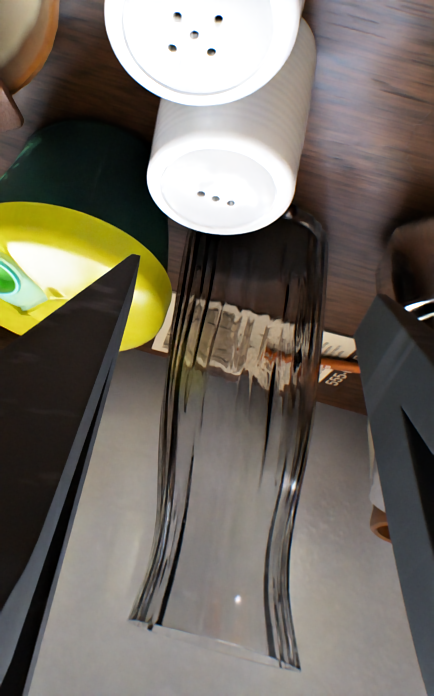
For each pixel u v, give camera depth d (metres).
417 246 0.278
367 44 0.228
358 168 0.280
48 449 0.056
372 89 0.244
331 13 0.221
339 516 0.480
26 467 0.054
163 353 0.494
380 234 0.314
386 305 0.092
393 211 0.298
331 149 0.274
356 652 0.432
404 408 0.085
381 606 0.450
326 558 0.461
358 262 0.337
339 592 0.450
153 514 0.456
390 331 0.090
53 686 0.392
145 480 0.469
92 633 0.410
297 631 0.432
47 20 0.219
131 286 0.091
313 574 0.453
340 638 0.435
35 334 0.072
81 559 0.432
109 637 0.410
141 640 0.413
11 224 0.236
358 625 0.441
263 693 0.410
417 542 0.079
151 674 0.404
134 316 0.263
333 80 0.244
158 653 0.410
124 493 0.461
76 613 0.414
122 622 0.416
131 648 0.409
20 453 0.055
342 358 0.429
